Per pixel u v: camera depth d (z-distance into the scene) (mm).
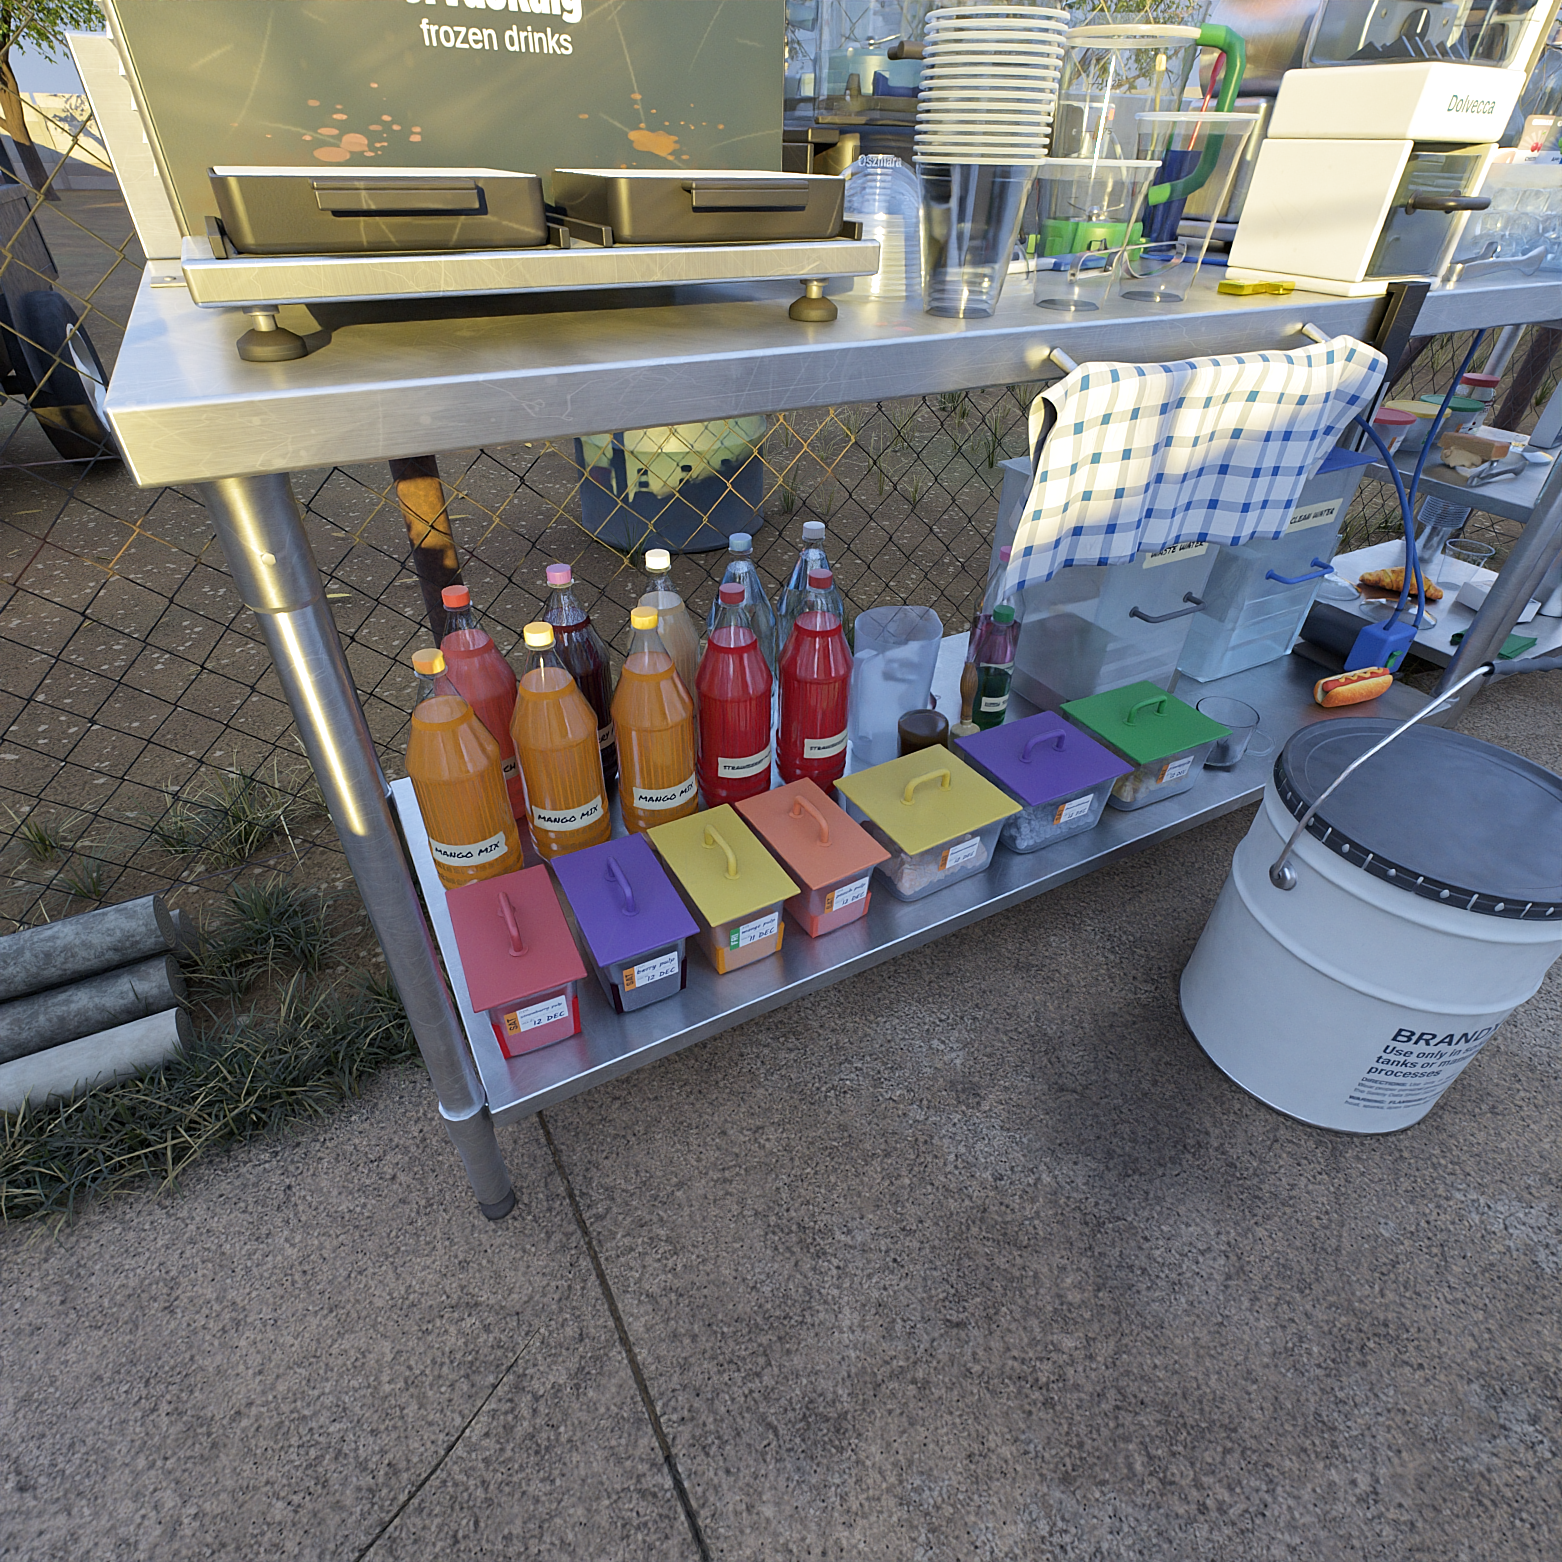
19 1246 916
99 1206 952
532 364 485
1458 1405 824
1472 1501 765
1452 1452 794
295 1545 727
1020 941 1295
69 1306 871
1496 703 1888
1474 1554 736
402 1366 834
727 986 964
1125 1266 921
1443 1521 753
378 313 613
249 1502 749
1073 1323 875
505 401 478
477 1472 769
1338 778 883
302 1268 904
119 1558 718
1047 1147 1028
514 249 487
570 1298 885
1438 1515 757
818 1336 861
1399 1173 1011
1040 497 653
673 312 641
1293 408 727
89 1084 1010
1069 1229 951
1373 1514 756
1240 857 1070
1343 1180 1003
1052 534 679
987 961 1262
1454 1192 993
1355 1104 1014
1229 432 722
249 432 429
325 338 535
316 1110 1050
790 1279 904
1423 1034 930
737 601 1033
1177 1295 898
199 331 546
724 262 542
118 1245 919
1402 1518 755
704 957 997
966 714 1275
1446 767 991
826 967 988
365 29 504
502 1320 868
